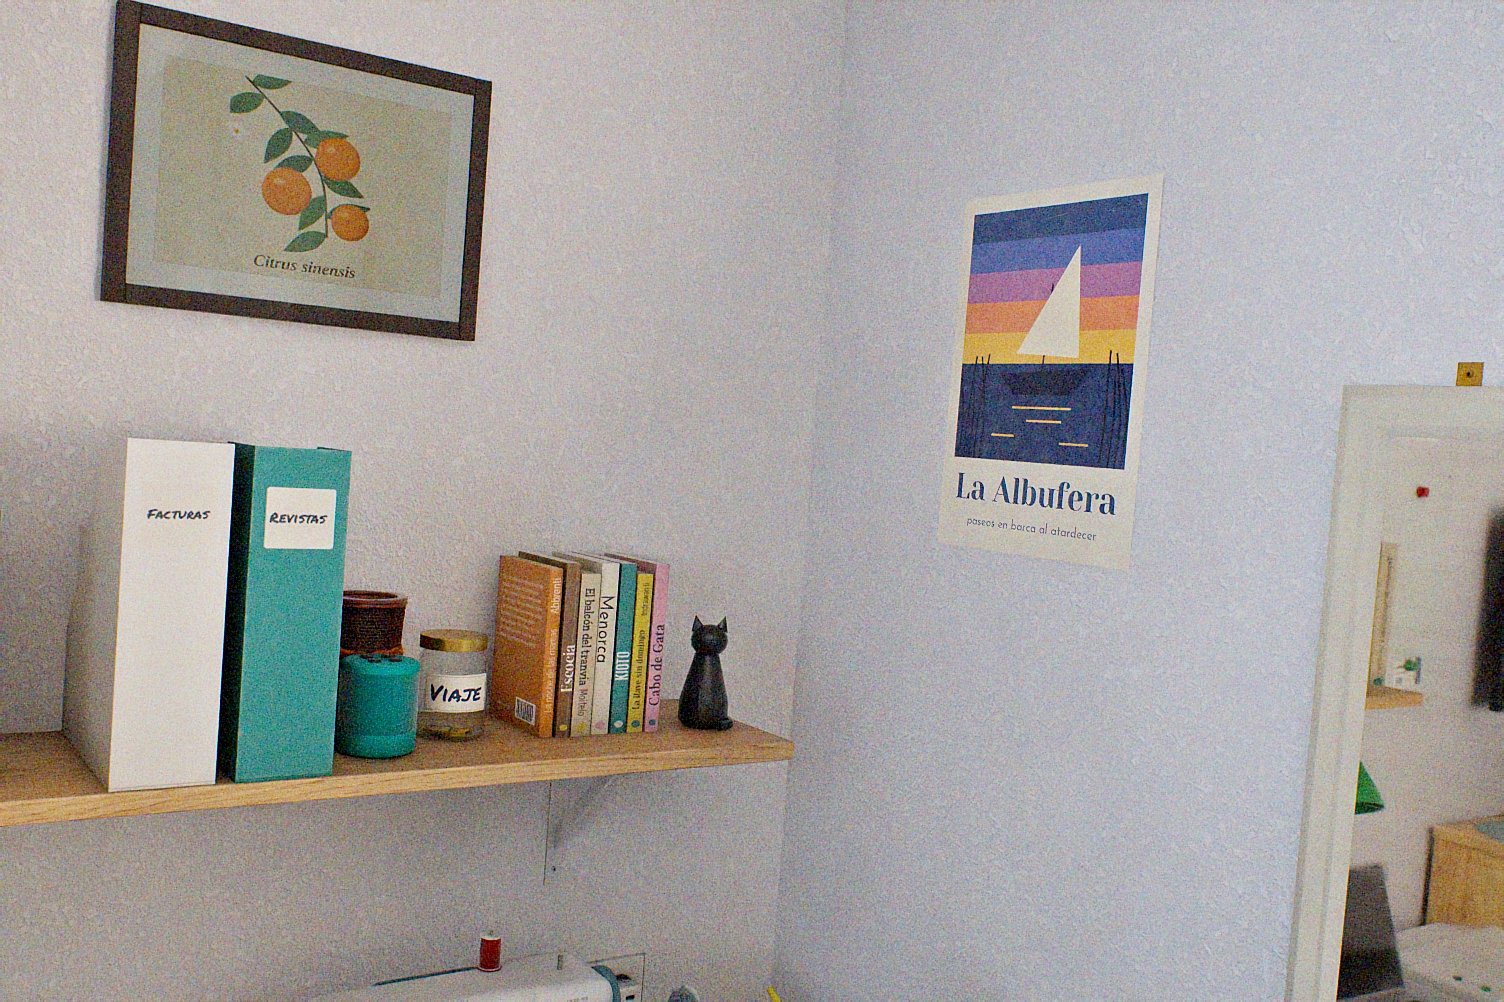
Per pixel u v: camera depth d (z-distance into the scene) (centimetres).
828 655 189.9
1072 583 154.7
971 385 168.8
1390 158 125.7
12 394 137.7
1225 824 137.4
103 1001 147.3
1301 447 132.0
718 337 184.1
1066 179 157.5
